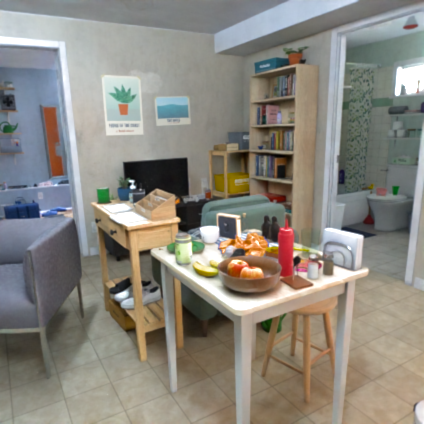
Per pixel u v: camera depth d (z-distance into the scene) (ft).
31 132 19.535
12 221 7.761
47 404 5.755
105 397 5.869
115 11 10.506
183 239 4.623
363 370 6.327
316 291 4.001
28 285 5.942
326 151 11.278
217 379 6.211
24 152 19.561
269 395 5.803
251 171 13.339
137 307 6.469
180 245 4.640
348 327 4.638
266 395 5.805
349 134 15.252
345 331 4.624
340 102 10.938
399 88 15.007
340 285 4.449
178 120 13.351
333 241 4.537
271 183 13.668
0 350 7.244
